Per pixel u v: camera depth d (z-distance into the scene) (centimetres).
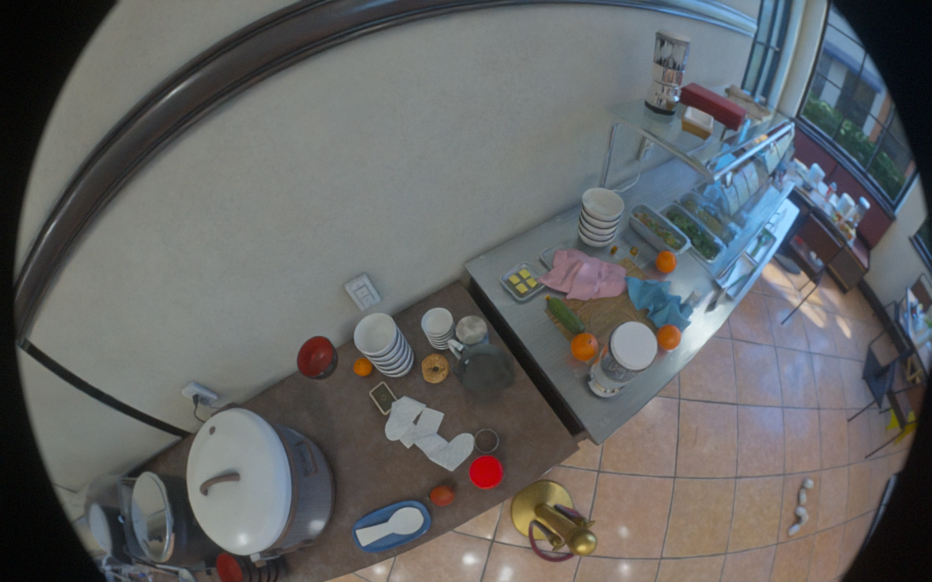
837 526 65.4
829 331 144.3
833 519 70.6
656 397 151.8
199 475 49.2
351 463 78.4
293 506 52.8
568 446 76.0
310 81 43.0
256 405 89.9
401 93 54.5
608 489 129.9
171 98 27.3
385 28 41.2
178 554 40.8
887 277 112.6
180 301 54.1
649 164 123.5
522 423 81.1
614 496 127.3
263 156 47.7
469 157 75.7
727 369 151.5
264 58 33.6
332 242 71.8
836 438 101.3
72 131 15.1
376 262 84.6
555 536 65.7
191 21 21.4
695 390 149.2
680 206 111.0
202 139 37.4
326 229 68.3
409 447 80.2
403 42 46.3
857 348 127.4
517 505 130.2
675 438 137.3
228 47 29.0
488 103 66.2
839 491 79.5
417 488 73.7
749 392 140.4
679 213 110.5
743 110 68.5
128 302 43.2
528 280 97.7
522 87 66.8
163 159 34.0
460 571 115.3
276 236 61.4
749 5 66.0
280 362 89.5
